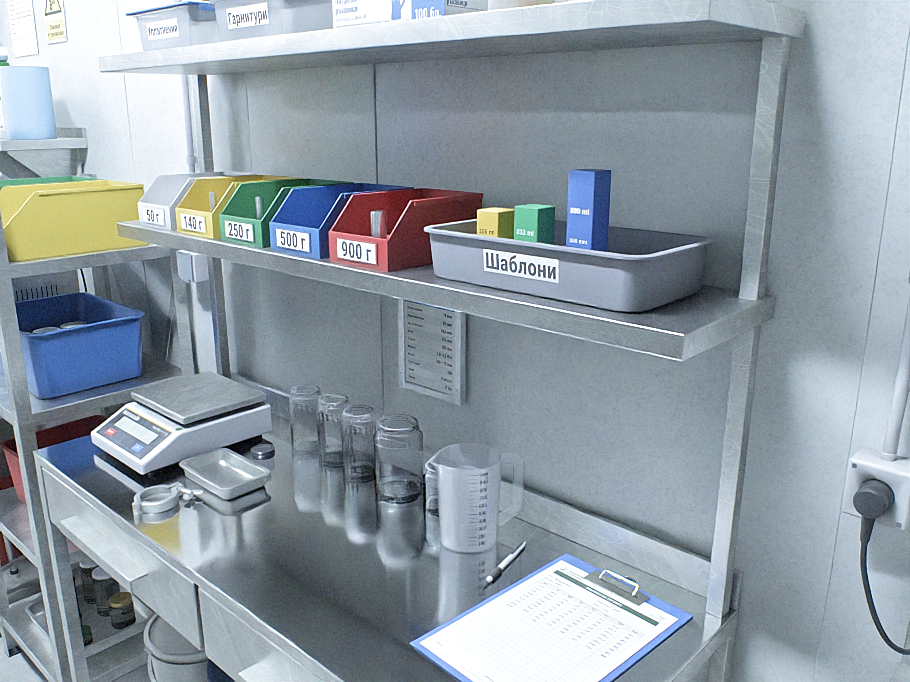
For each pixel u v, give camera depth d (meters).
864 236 0.926
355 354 1.640
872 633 1.014
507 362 1.355
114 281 2.378
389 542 1.306
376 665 1.013
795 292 0.996
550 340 1.281
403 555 1.267
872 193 0.911
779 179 0.981
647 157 1.098
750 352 0.996
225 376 1.938
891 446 0.925
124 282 2.331
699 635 1.069
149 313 2.264
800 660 1.092
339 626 1.090
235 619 1.156
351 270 1.182
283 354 1.824
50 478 1.615
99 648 2.149
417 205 1.167
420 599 1.152
